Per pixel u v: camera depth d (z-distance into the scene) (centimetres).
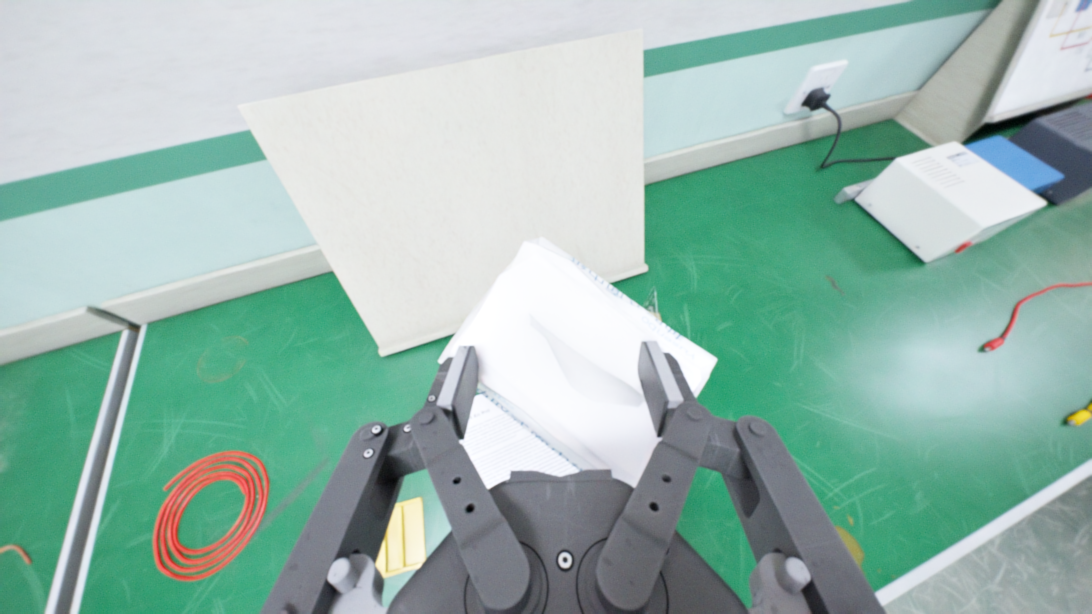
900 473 42.1
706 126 63.1
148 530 39.6
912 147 74.4
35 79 29.1
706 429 10.8
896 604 91.5
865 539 38.7
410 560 37.9
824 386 47.8
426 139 38.4
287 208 47.7
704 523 39.7
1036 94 65.1
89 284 46.5
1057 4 55.4
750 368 49.2
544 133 41.9
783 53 55.2
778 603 7.6
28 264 41.4
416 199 41.2
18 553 38.4
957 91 69.2
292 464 43.2
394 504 11.4
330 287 56.8
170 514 40.4
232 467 42.8
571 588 7.5
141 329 53.0
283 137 34.3
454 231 44.6
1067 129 62.9
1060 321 52.6
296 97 33.1
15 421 45.9
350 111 35.0
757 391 47.5
